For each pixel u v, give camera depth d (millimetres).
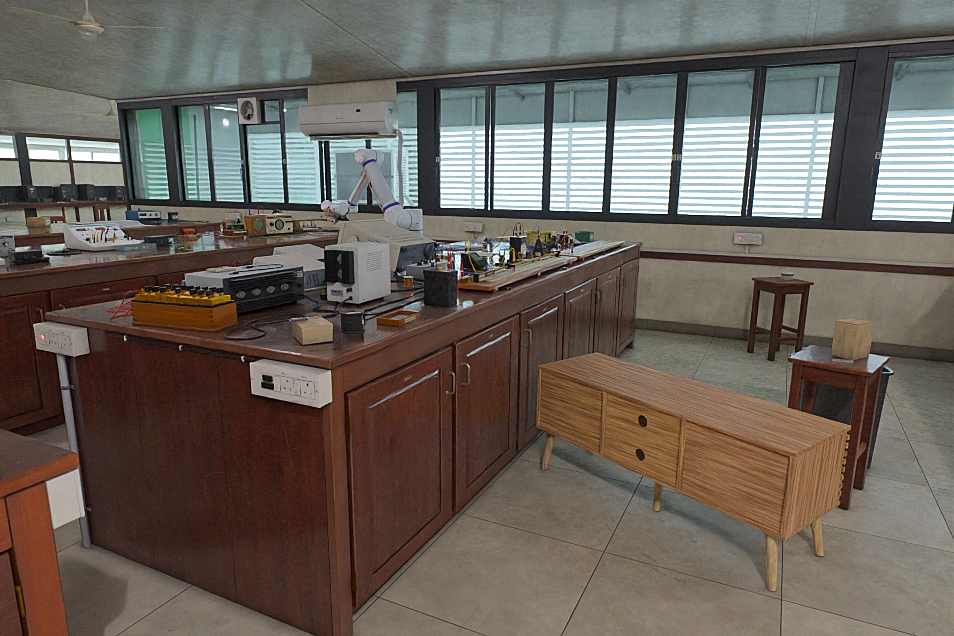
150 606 2012
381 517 1946
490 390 2609
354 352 1727
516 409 2907
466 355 2372
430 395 2148
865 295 5068
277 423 1785
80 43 6446
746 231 5373
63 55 6884
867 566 2256
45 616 1049
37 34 6302
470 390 2433
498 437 2741
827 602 2059
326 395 1647
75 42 6430
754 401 2443
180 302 1954
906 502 2716
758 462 2084
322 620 1858
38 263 3455
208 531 2021
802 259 5222
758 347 5295
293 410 1747
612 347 4540
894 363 4851
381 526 1951
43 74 7686
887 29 4515
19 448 1079
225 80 7225
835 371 2600
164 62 6793
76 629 1906
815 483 2102
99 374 2126
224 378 1849
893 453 3214
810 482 2076
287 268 2331
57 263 3462
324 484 1747
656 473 2434
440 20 5081
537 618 1972
